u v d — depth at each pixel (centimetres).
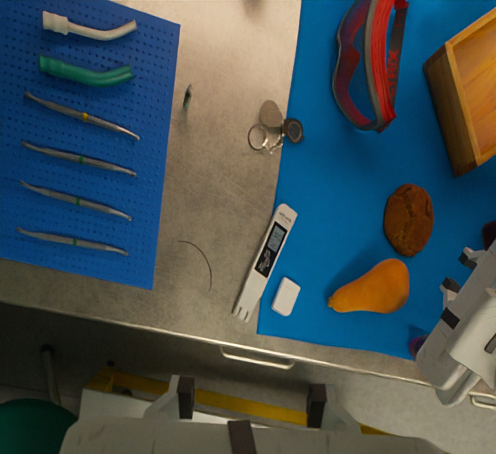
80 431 23.4
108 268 64.5
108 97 60.8
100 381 90.7
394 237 69.9
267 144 64.8
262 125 64.9
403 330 73.8
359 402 172.0
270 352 70.9
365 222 69.6
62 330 149.7
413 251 71.0
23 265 62.8
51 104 59.1
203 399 140.6
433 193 70.8
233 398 142.1
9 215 61.2
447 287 59.1
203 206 65.4
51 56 58.9
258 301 69.1
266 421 167.0
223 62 62.6
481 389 78.2
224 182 65.4
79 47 59.2
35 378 150.9
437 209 71.3
